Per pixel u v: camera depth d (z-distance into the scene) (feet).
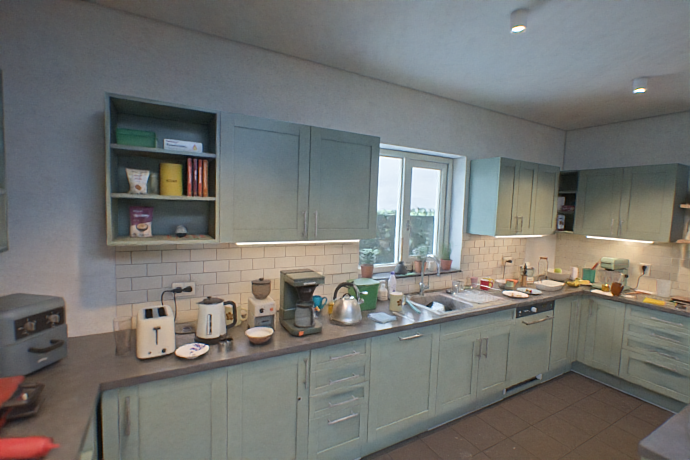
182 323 6.722
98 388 4.331
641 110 10.330
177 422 5.075
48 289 5.666
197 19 6.048
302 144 6.611
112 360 5.083
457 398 8.317
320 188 6.916
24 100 5.318
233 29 6.362
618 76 7.862
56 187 5.609
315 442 6.312
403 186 10.053
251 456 5.719
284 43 6.857
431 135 9.711
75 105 5.643
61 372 4.677
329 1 5.381
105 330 6.126
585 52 6.757
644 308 9.582
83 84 5.673
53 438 3.395
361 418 6.816
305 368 5.942
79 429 3.544
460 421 8.549
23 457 3.085
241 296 7.305
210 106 6.701
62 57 5.506
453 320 7.865
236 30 6.396
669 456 3.442
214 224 6.056
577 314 10.697
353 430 6.772
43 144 5.479
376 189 7.591
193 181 5.891
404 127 9.193
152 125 6.177
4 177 4.268
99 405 6.118
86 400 4.057
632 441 7.971
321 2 5.415
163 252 6.474
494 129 11.080
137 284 6.300
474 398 8.617
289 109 7.524
